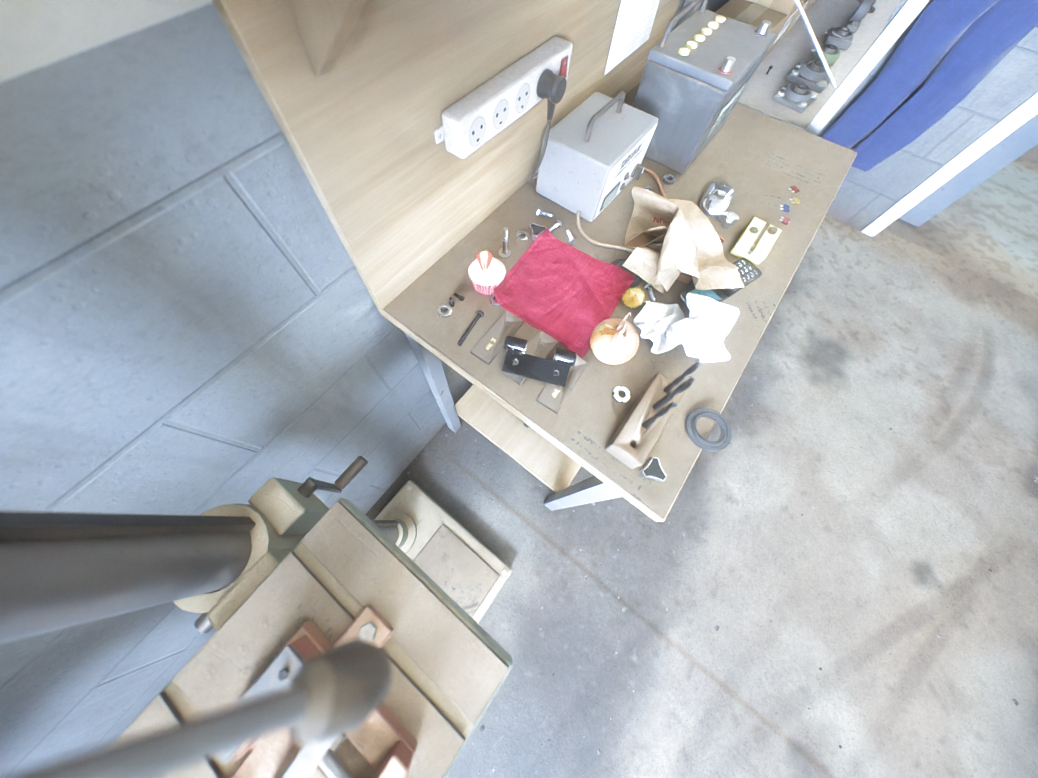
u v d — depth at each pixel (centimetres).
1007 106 142.1
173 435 45.3
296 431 66.1
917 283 185.3
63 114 23.9
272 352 50.5
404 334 77.3
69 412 34.5
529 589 121.7
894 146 163.9
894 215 186.2
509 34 48.9
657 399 52.4
